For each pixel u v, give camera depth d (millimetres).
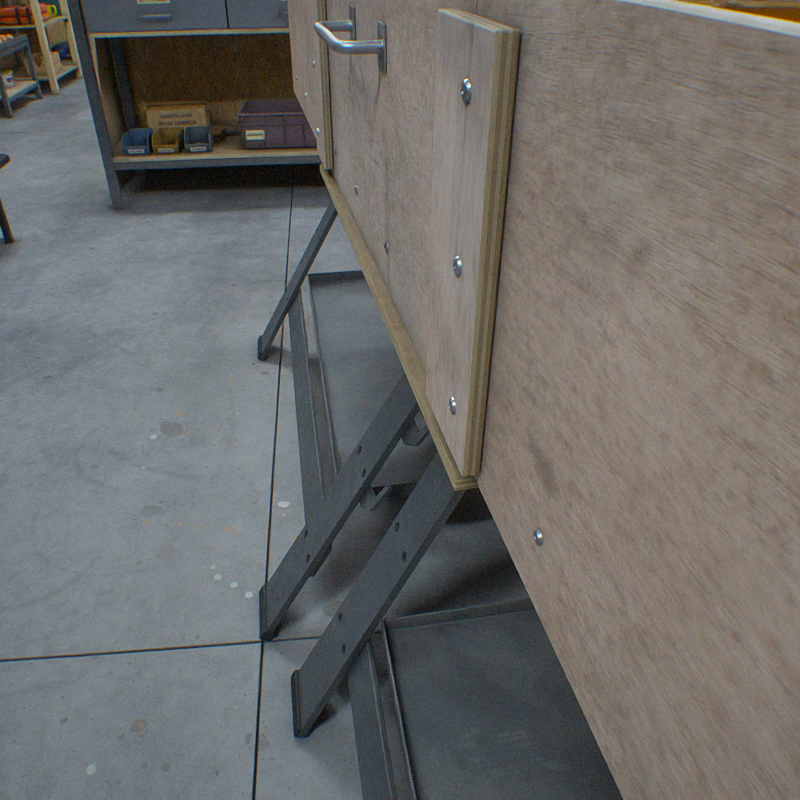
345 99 773
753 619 184
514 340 339
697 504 204
